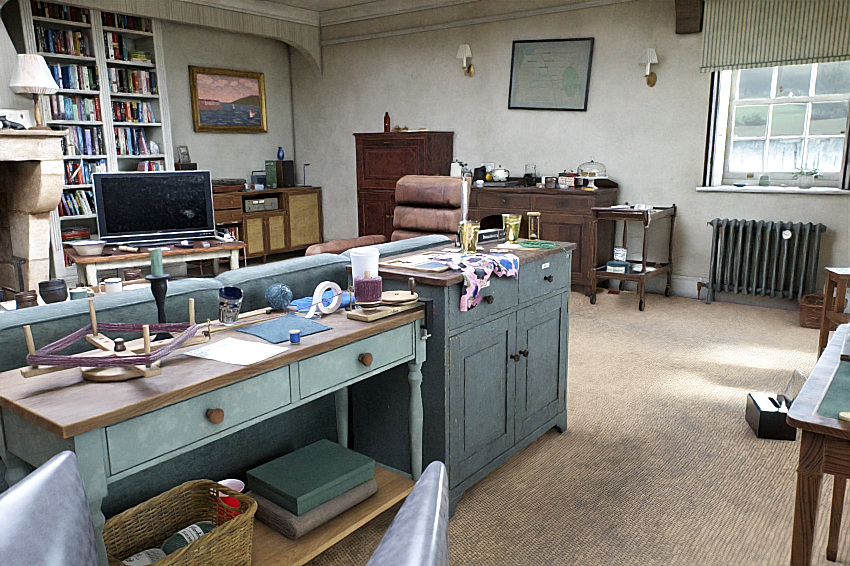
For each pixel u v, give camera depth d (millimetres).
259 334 1755
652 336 4404
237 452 2154
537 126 6099
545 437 2898
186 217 5732
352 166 7567
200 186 5743
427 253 2511
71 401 1314
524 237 6339
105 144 5941
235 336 1753
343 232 7832
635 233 5715
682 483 2498
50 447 1317
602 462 2667
